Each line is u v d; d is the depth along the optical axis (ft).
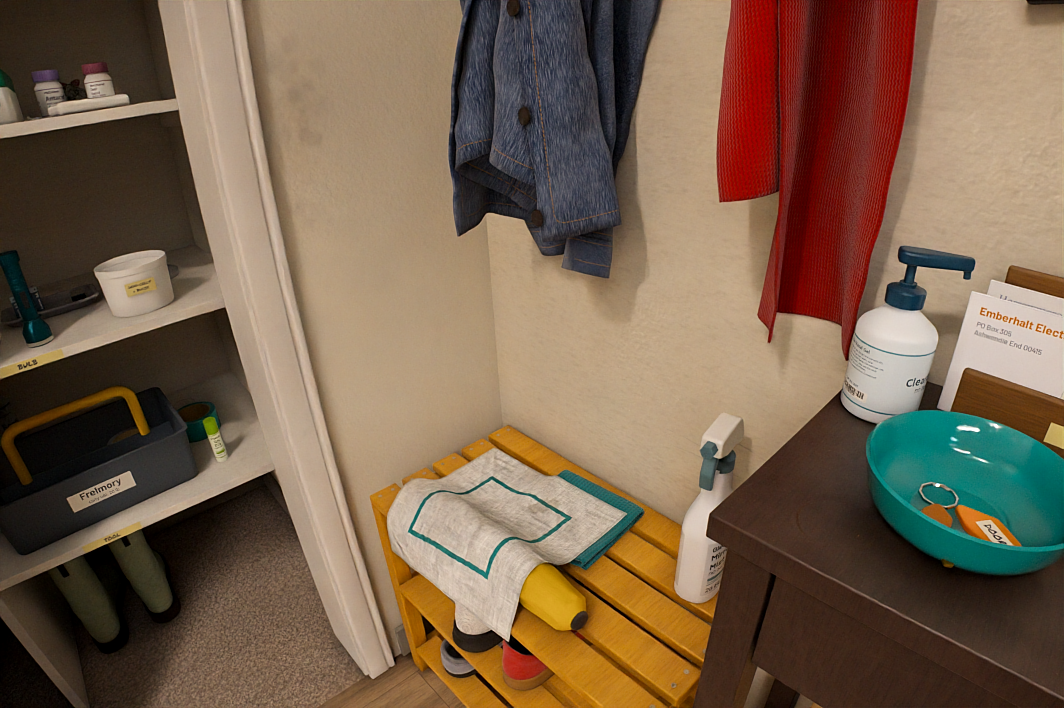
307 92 2.262
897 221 1.635
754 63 1.391
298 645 3.812
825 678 1.171
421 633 3.505
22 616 2.892
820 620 1.134
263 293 2.370
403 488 2.903
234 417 4.233
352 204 2.575
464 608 2.450
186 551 4.617
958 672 0.879
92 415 3.620
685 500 2.745
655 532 2.701
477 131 2.009
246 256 2.270
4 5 3.023
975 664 0.850
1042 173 1.297
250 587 4.283
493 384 3.575
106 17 3.421
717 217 2.104
